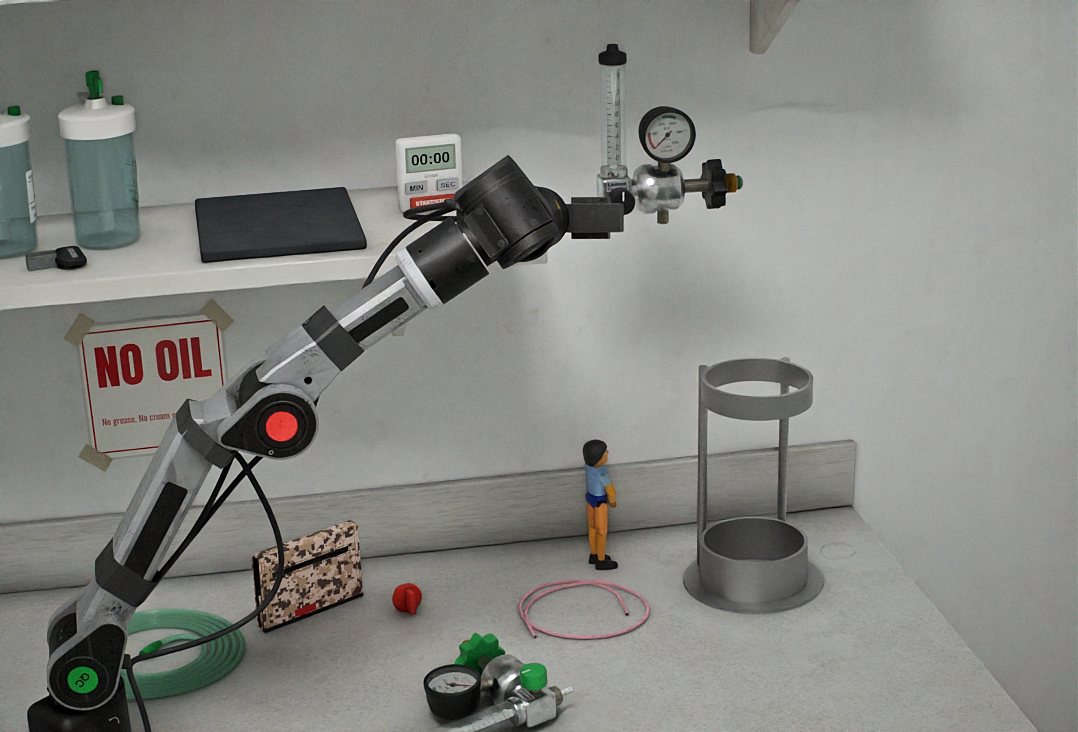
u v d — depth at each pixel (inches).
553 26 79.26
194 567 83.63
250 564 84.10
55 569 82.39
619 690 74.03
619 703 73.12
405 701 73.58
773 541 83.64
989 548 92.09
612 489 81.89
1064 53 84.10
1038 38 83.61
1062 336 88.92
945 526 91.16
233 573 83.99
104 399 80.84
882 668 74.99
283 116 78.33
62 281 69.33
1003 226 86.38
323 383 63.62
